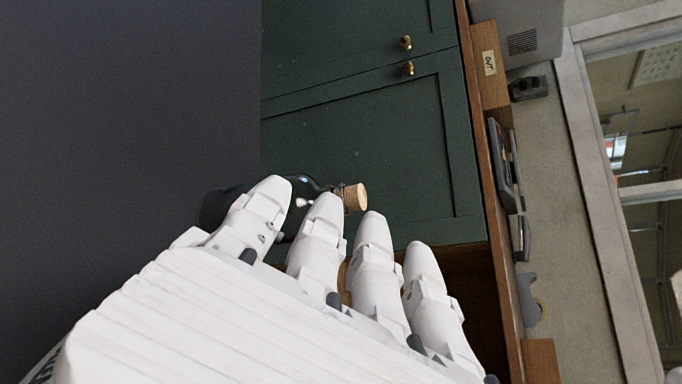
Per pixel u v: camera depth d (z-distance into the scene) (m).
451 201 0.999
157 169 0.239
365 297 0.110
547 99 1.476
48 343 0.172
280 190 0.139
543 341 0.896
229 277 0.054
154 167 0.238
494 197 0.954
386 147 1.108
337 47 1.270
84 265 0.191
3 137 0.169
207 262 0.055
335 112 1.205
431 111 1.086
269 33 1.403
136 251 0.218
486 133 1.054
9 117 0.172
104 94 0.215
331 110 1.213
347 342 0.056
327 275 0.104
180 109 0.264
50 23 0.195
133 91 0.233
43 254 0.176
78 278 0.188
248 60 0.346
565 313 1.275
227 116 0.307
